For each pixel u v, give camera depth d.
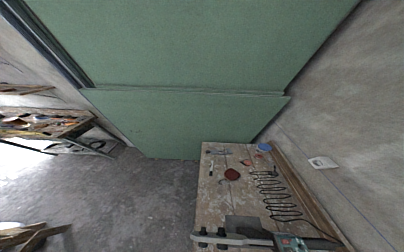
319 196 0.446
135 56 0.522
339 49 0.433
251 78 0.585
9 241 0.626
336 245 0.329
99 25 0.432
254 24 0.407
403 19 0.295
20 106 1.022
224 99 0.591
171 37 0.453
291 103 0.641
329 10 0.369
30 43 0.467
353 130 0.368
